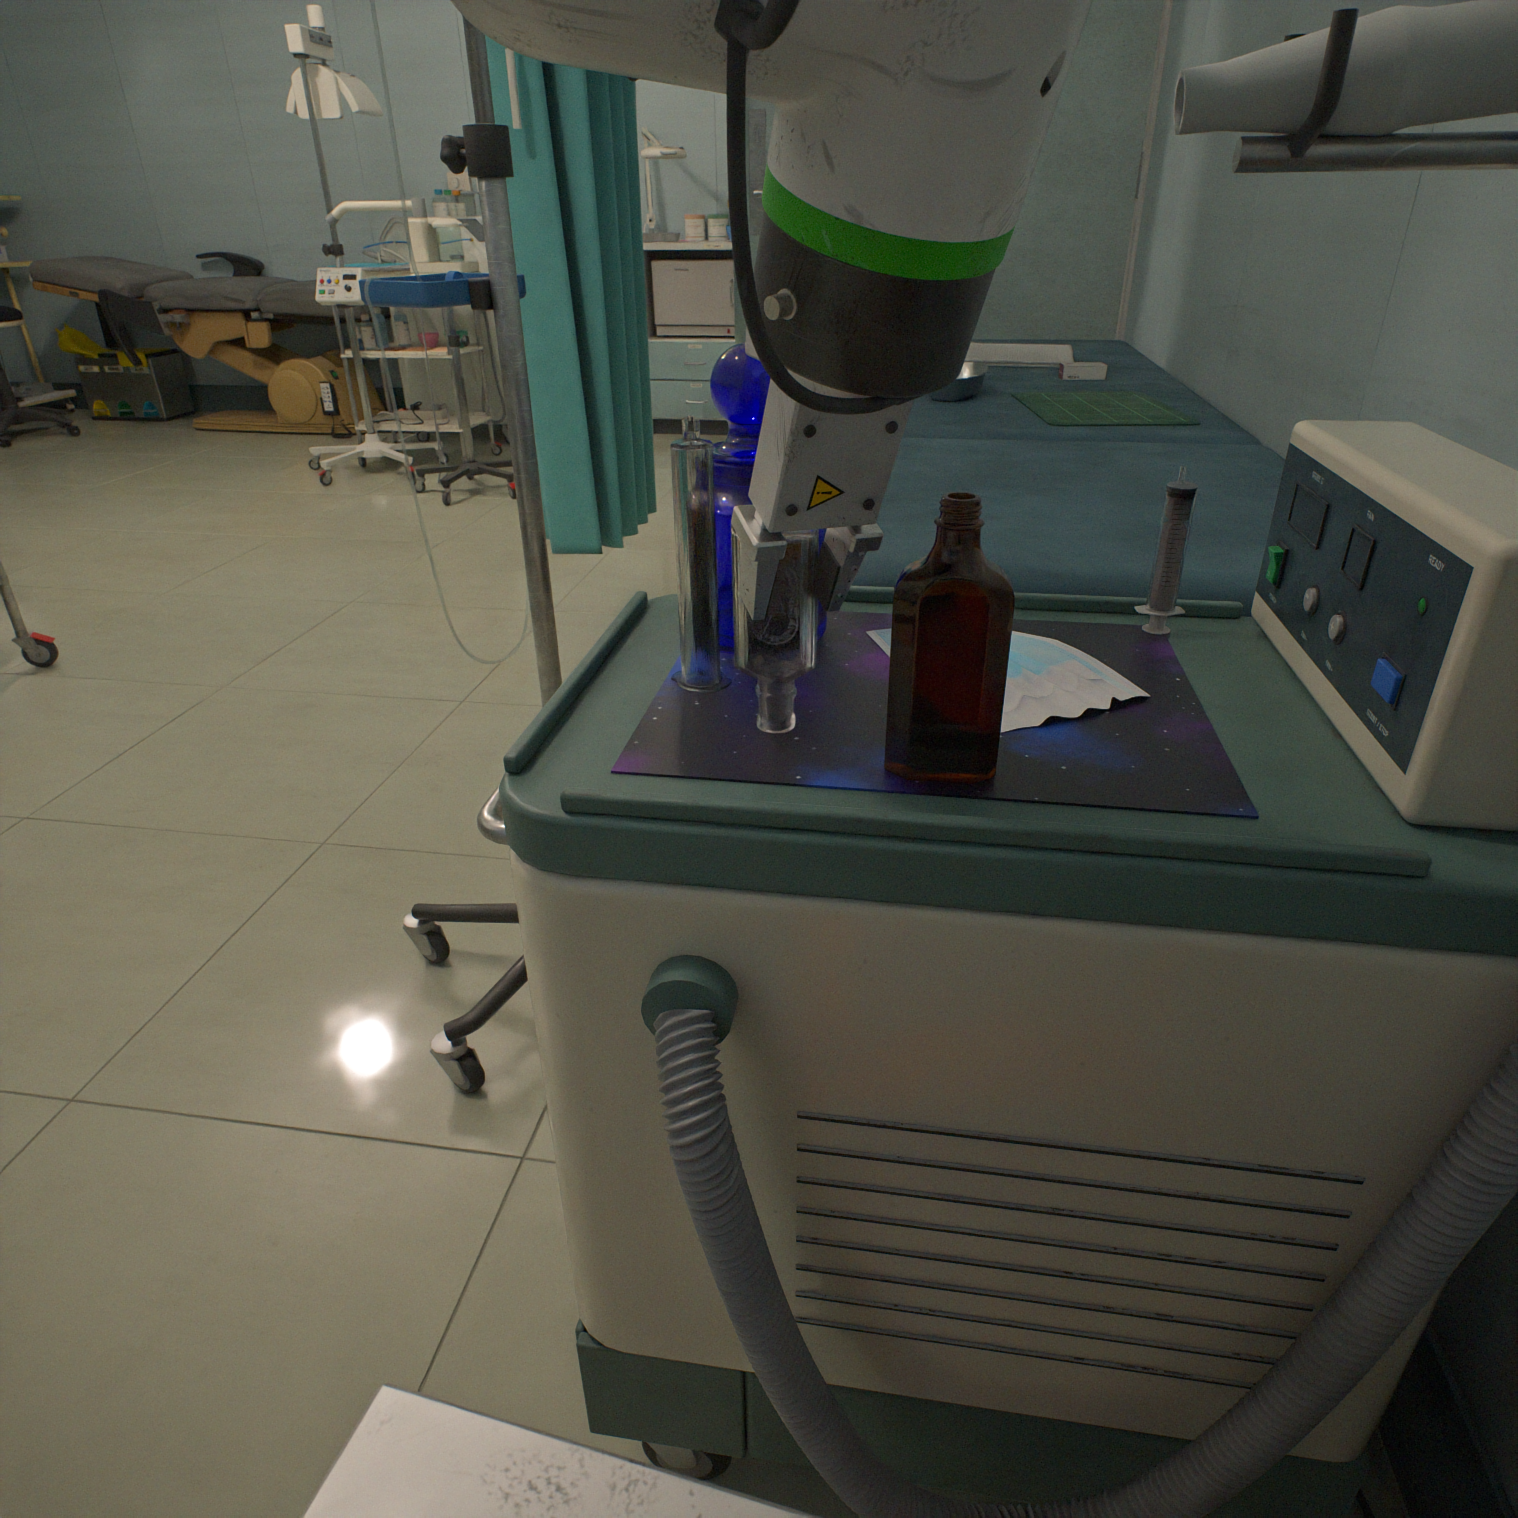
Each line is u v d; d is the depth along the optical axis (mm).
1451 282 948
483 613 2842
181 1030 1396
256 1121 1255
